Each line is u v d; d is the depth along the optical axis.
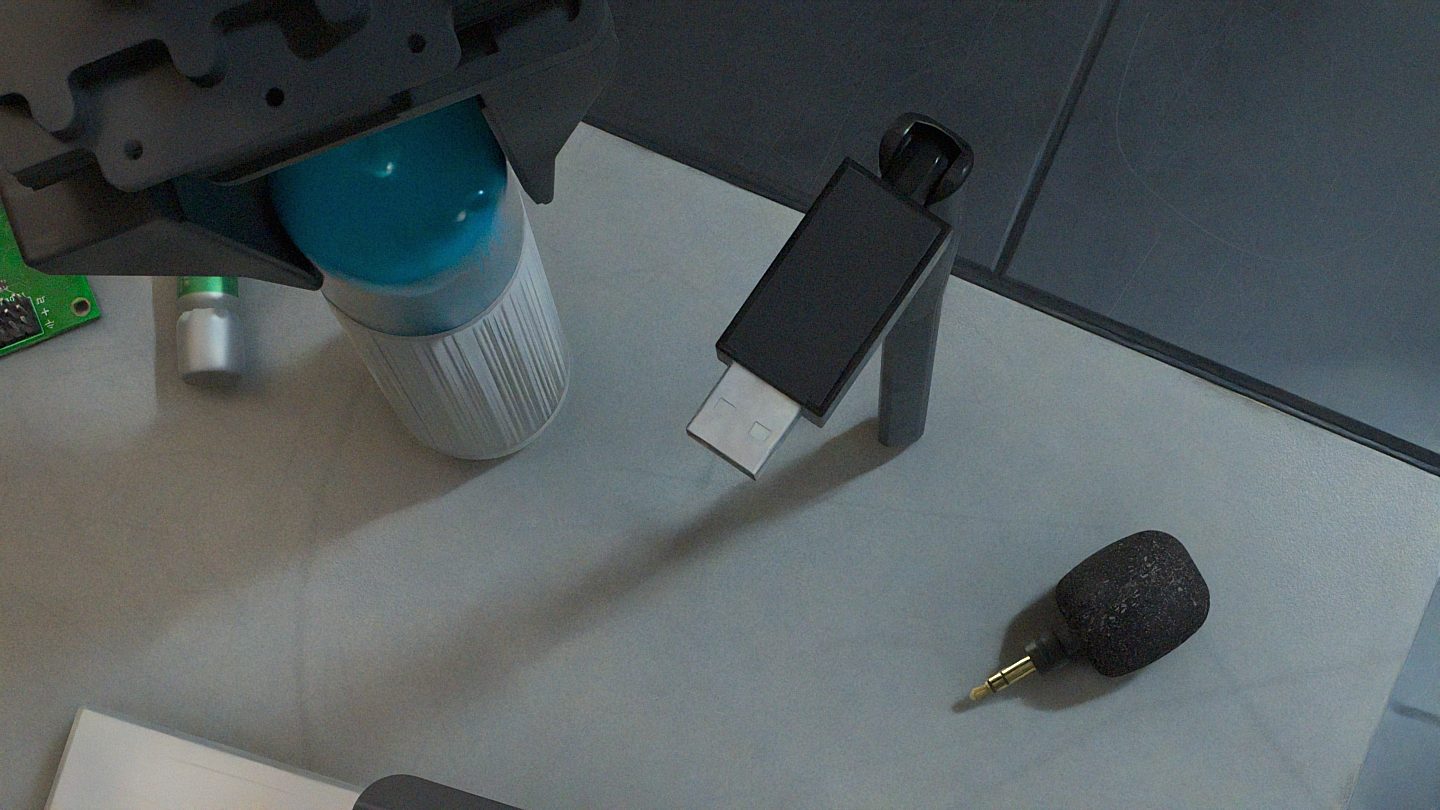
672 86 1.474
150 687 0.533
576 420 0.540
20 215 0.363
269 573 0.536
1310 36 1.484
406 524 0.537
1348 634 0.539
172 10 0.337
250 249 0.399
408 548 0.537
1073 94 1.478
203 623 0.535
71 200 0.363
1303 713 0.538
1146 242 1.471
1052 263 1.469
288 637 0.535
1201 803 0.536
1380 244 1.474
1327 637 0.539
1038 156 1.474
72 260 0.368
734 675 0.536
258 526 0.537
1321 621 0.540
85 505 0.536
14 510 0.536
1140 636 0.516
